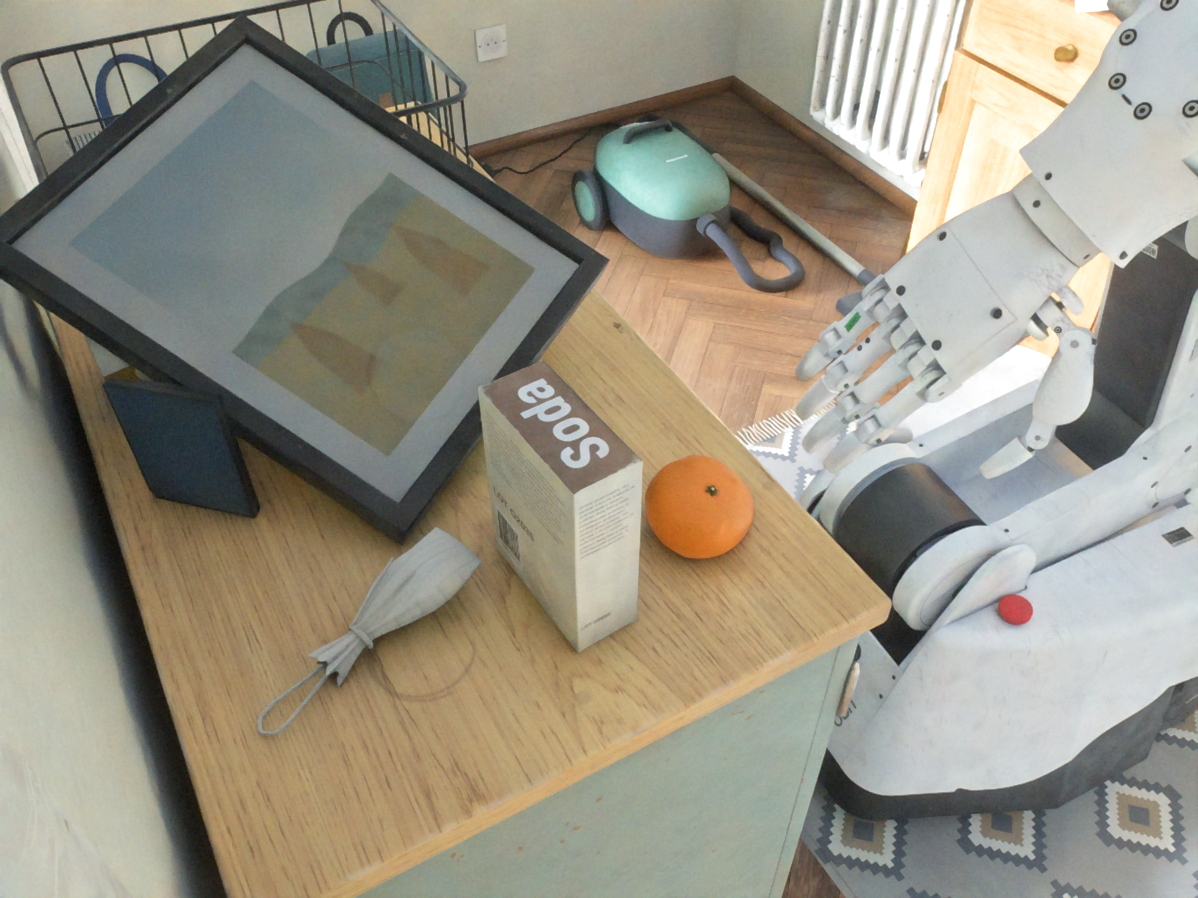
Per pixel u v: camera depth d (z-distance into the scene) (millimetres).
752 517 662
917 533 1262
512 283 761
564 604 602
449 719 589
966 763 1359
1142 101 462
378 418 694
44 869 200
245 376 680
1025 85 1740
